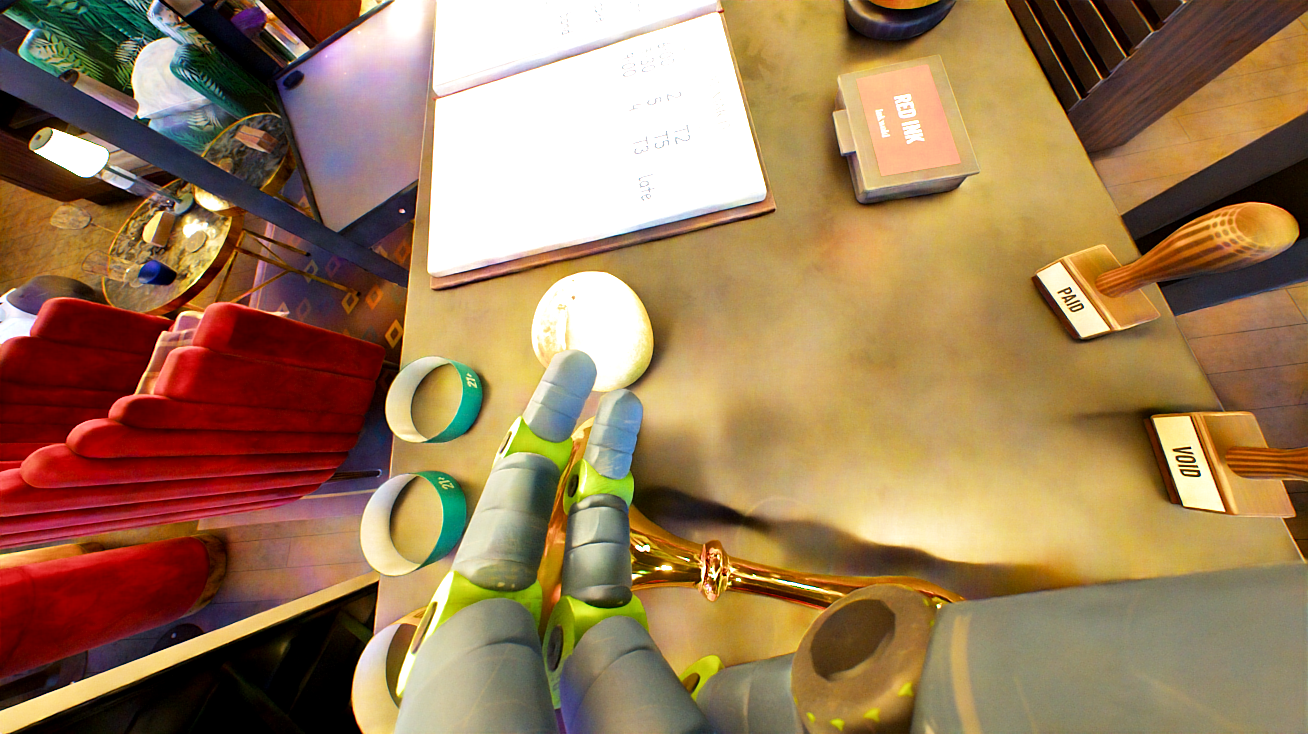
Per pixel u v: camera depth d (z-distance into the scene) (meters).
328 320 1.487
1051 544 0.165
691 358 0.218
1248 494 0.141
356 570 1.194
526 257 0.253
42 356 0.847
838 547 0.180
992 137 0.220
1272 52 1.091
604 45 0.284
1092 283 0.170
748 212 0.231
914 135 0.210
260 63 0.789
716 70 0.252
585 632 0.053
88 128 0.400
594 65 0.275
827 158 0.236
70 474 0.603
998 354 0.189
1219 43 0.806
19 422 0.819
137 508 0.717
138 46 1.296
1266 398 0.885
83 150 0.934
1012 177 0.211
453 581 0.050
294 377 0.888
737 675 0.050
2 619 0.880
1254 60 1.094
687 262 0.235
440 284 0.261
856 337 0.204
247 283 1.636
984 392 0.186
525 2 0.303
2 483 0.568
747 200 0.227
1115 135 1.054
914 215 0.216
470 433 0.232
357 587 0.715
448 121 0.288
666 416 0.212
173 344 0.971
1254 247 0.121
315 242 0.628
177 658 0.478
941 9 0.235
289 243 1.647
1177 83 0.899
